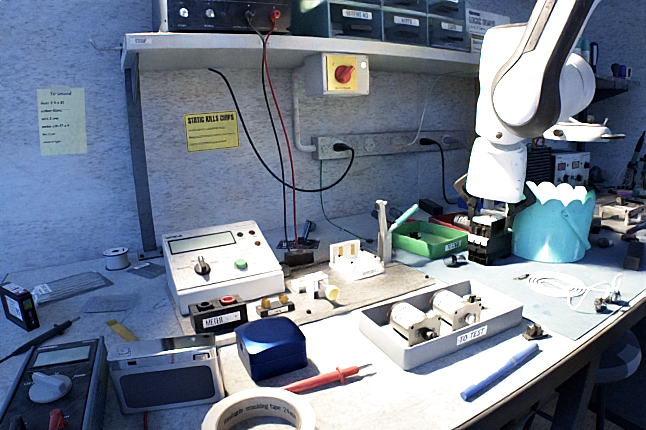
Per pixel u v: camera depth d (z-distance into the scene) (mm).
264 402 367
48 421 292
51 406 311
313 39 727
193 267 594
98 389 353
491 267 714
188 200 947
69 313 577
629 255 652
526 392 387
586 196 764
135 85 706
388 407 378
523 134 496
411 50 839
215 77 922
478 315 509
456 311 490
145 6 812
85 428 286
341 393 403
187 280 571
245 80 958
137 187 827
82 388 340
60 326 510
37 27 714
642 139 1212
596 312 518
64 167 796
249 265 620
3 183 738
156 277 726
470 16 1015
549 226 693
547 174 1221
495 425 369
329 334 523
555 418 587
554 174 1245
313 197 1111
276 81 997
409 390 402
